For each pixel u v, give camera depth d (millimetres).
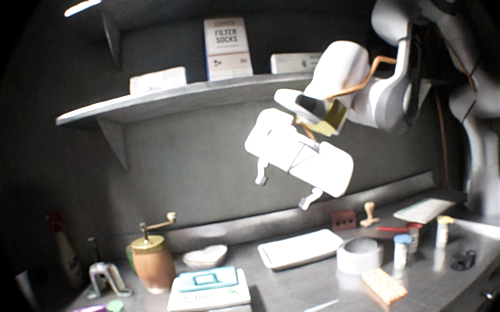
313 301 414
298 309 398
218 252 723
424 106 936
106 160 717
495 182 458
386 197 890
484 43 1034
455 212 581
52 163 671
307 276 516
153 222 754
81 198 701
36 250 650
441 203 717
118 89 715
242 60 616
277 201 825
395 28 407
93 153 707
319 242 685
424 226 601
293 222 823
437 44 887
